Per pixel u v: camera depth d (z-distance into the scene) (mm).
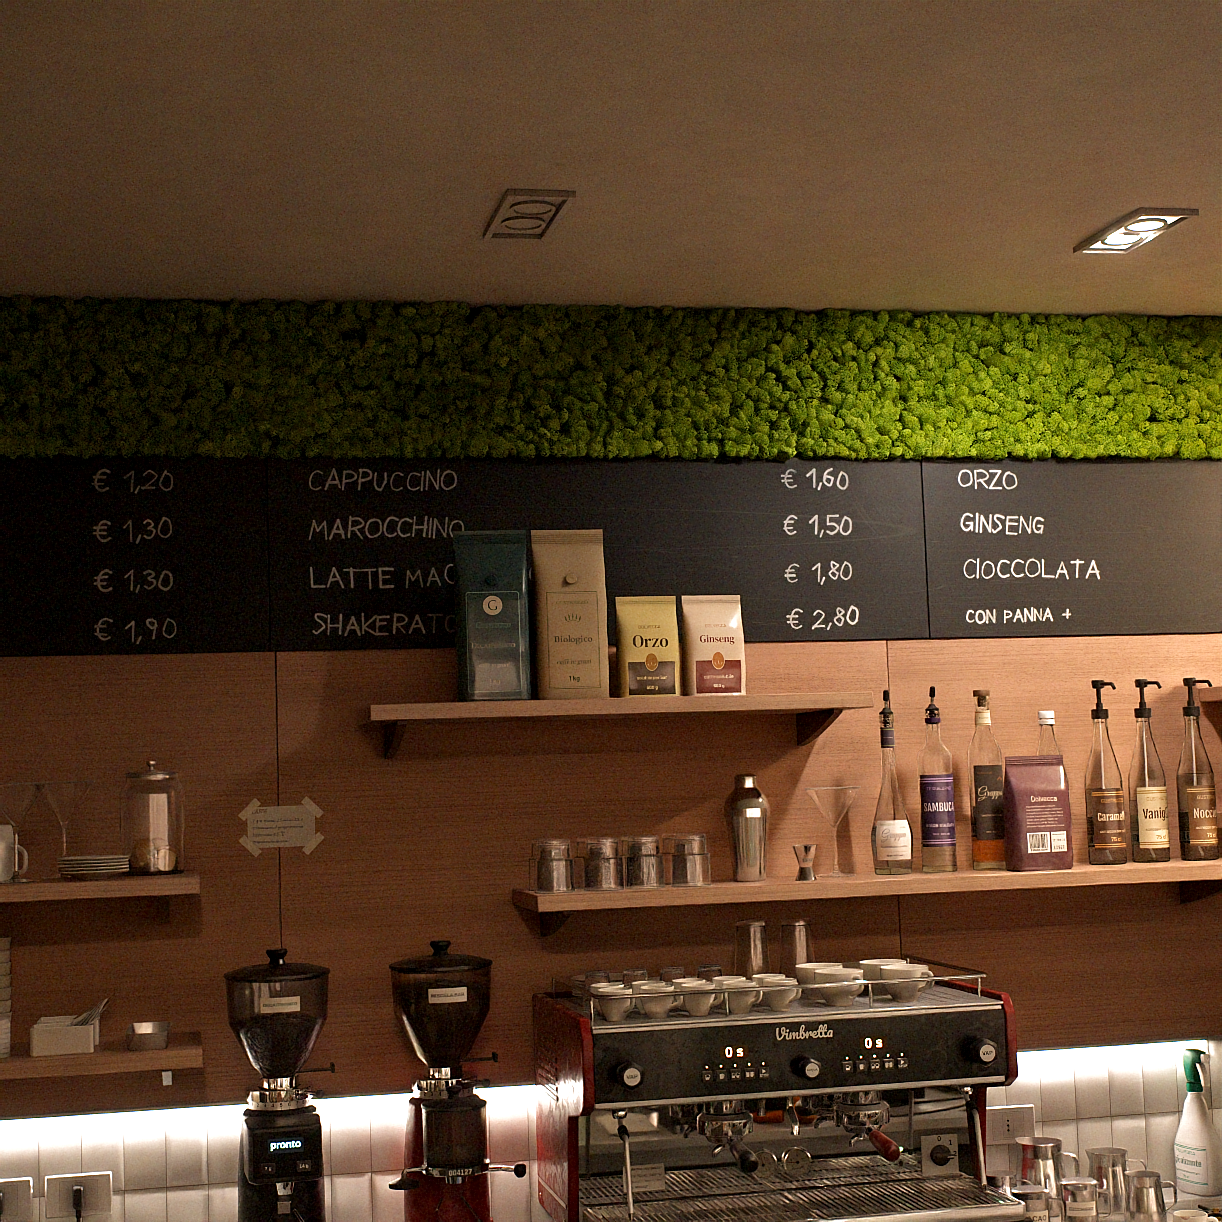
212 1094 3718
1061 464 4188
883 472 4103
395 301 3898
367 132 2880
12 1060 3405
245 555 3815
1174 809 4177
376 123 2842
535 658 3819
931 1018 3520
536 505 3944
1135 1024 4116
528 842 3885
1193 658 4218
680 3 2436
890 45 2602
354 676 3843
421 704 3595
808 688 4033
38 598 3728
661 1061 3412
